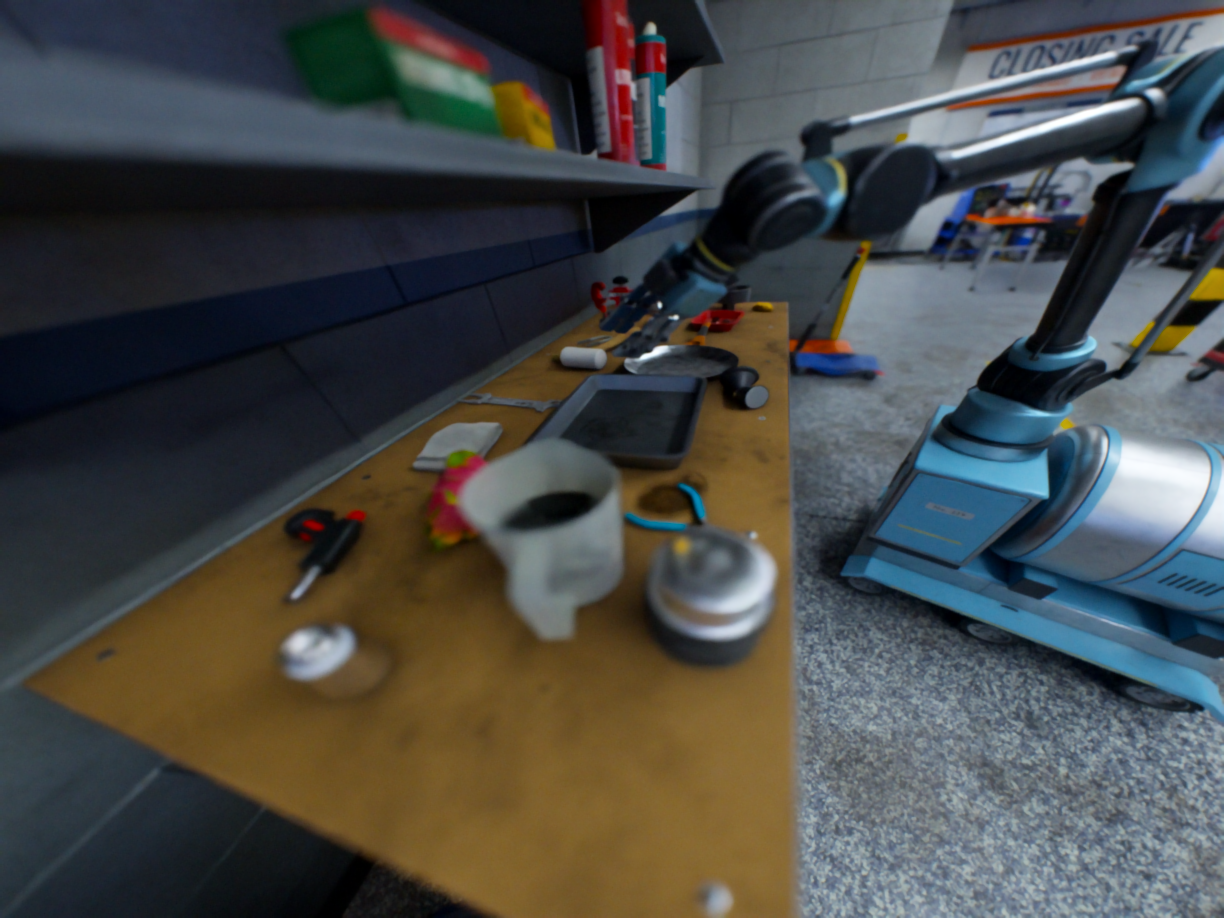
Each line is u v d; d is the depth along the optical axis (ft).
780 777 0.774
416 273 2.057
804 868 2.349
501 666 1.002
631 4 1.985
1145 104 1.370
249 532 1.540
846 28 6.225
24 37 0.931
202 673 1.041
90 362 1.098
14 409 0.996
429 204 2.061
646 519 1.433
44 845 1.171
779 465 1.663
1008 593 3.167
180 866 1.511
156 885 1.449
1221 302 7.554
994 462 2.803
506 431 2.090
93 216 1.061
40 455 1.046
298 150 0.501
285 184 0.763
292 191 0.904
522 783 0.793
